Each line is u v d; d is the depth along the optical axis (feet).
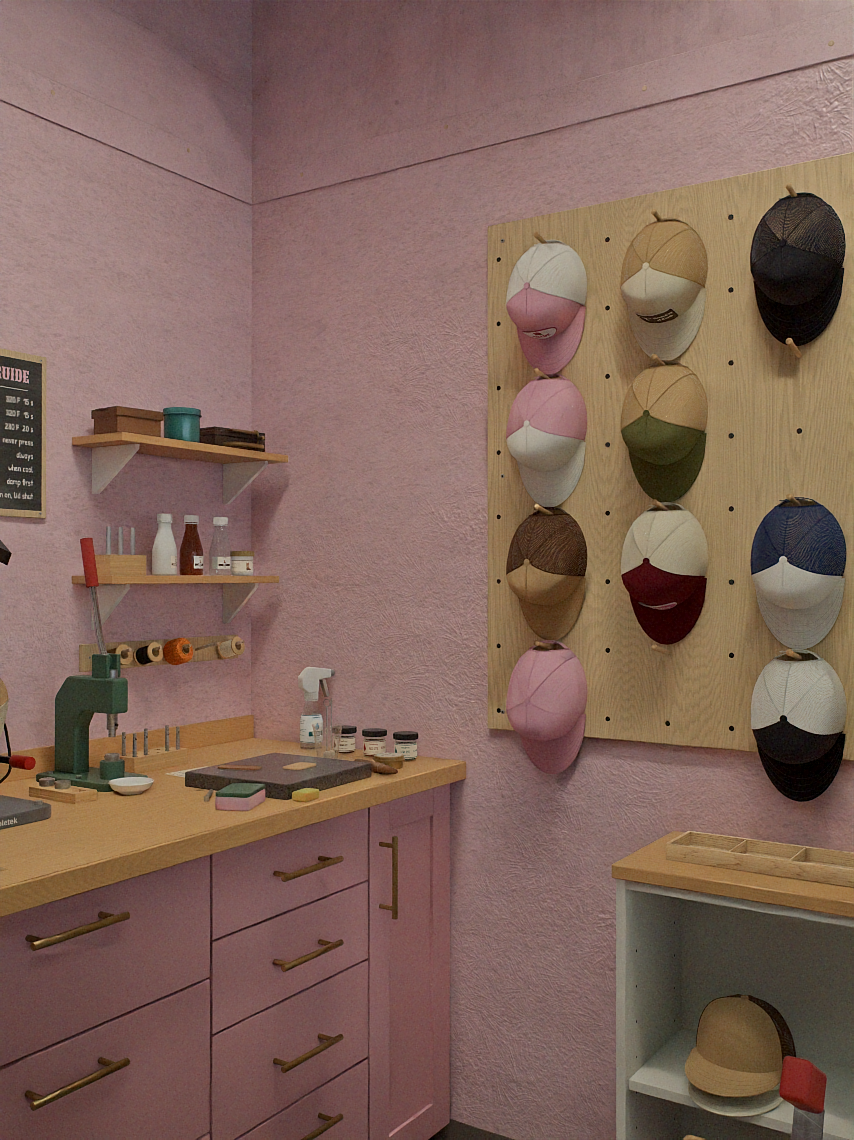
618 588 7.376
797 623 6.672
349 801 6.888
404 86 8.428
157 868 5.543
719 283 7.006
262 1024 6.399
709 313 7.041
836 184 6.613
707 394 7.045
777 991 6.777
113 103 8.048
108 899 5.449
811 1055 6.663
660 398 6.867
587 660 7.499
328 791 6.939
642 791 7.339
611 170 7.490
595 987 7.519
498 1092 7.934
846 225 6.579
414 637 8.363
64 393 7.683
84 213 7.834
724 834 7.030
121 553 7.811
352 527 8.696
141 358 8.276
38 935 5.103
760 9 6.917
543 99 7.759
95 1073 5.215
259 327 9.253
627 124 7.427
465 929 8.096
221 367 8.996
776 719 6.429
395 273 8.481
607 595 7.420
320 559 8.874
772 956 6.796
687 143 7.194
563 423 7.328
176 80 8.571
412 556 8.377
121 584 7.694
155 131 8.376
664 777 7.254
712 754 7.076
